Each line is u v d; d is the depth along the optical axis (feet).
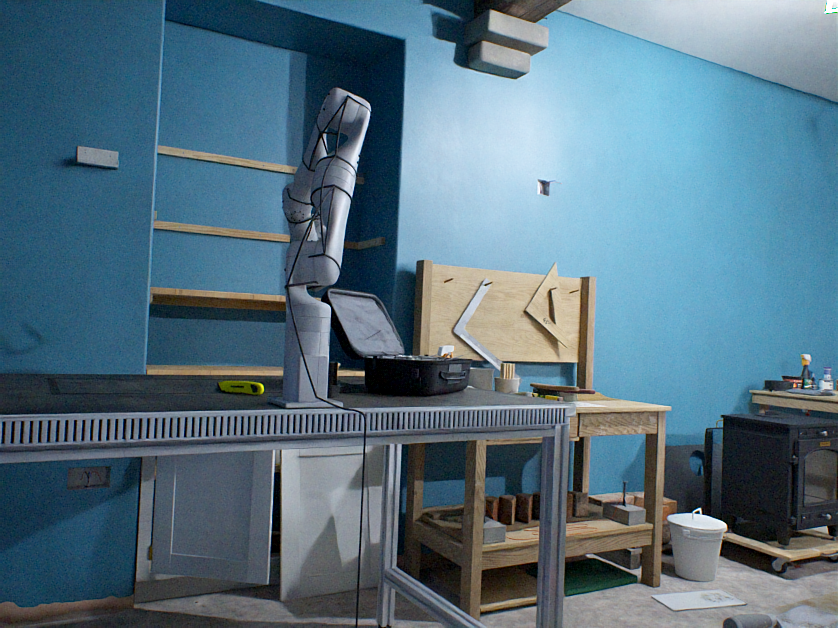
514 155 10.977
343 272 10.979
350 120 5.259
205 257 9.960
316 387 4.591
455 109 10.457
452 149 10.427
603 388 11.847
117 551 8.178
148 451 4.012
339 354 10.939
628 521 9.668
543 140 11.257
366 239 10.905
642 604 9.122
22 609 7.707
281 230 10.500
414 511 9.655
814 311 14.714
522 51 10.654
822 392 12.496
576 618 8.570
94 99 8.088
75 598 7.963
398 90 10.158
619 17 11.536
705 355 13.078
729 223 13.427
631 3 11.042
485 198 10.708
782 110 14.233
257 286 10.319
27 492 7.740
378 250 10.486
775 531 11.649
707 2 10.907
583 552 9.200
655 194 12.470
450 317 10.152
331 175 4.902
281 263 10.497
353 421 4.533
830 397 12.256
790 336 14.317
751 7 11.007
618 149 12.045
